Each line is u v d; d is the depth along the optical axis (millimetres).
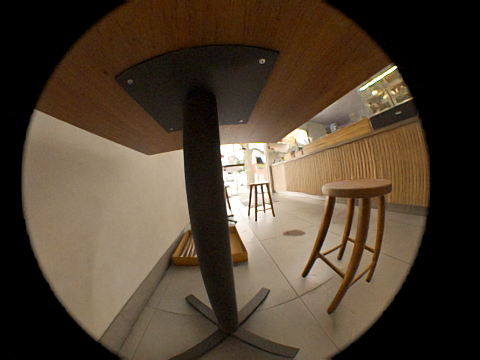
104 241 206
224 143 461
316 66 81
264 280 428
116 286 166
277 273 456
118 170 332
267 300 299
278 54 79
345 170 1085
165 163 797
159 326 149
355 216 696
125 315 108
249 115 247
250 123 301
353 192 183
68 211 98
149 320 160
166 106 173
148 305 239
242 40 67
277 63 98
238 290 389
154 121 220
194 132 150
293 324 142
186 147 156
